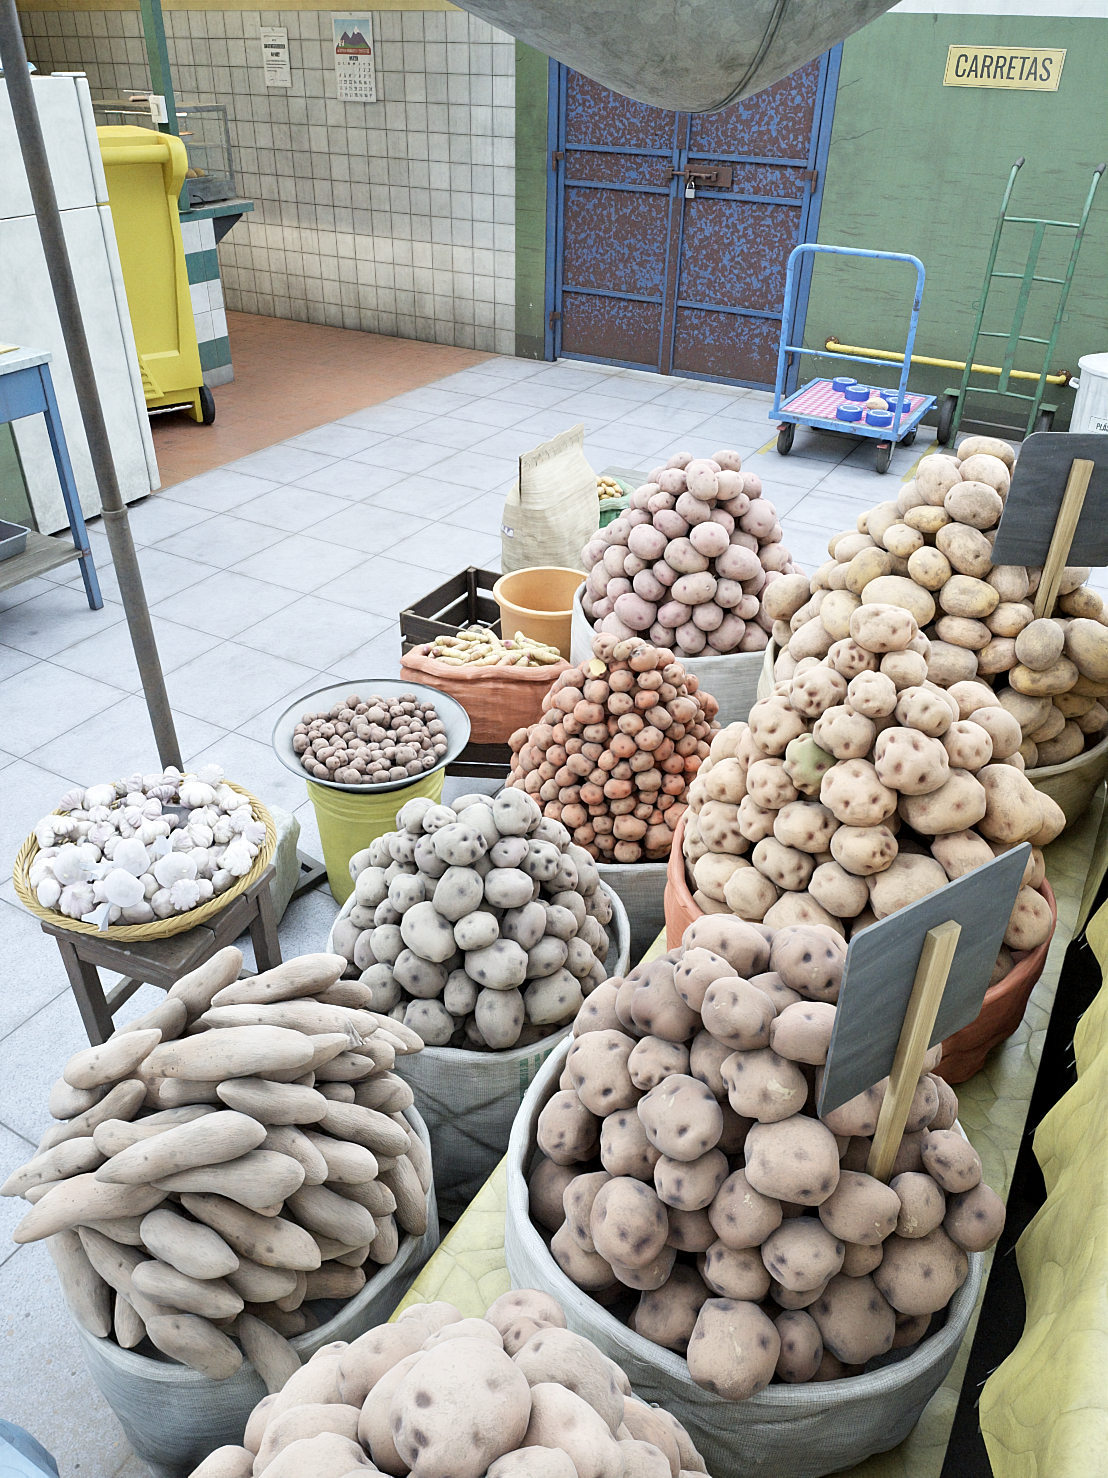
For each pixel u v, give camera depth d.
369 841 2.290
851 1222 0.905
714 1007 0.925
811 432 5.467
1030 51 4.627
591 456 5.088
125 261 4.784
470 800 1.643
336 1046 1.180
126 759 2.931
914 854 1.304
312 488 4.671
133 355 4.215
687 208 5.716
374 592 3.822
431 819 1.577
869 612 1.343
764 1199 0.910
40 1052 2.091
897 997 0.808
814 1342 0.926
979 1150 1.380
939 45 4.785
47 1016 2.167
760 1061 0.922
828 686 1.366
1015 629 1.693
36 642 3.473
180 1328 1.075
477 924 1.503
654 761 1.923
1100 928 1.288
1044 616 1.714
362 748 2.228
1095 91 4.584
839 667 1.384
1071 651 1.683
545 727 1.983
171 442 5.156
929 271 5.252
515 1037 1.517
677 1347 0.953
